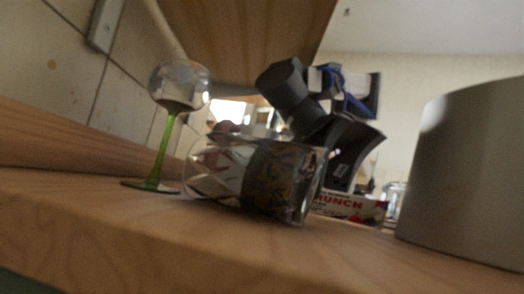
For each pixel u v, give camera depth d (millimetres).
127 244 89
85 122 291
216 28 363
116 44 305
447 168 181
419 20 2350
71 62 251
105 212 99
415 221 194
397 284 76
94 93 292
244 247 86
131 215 103
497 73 2598
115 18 270
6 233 106
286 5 292
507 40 2389
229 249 81
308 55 387
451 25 2337
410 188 211
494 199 155
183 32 389
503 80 165
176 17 355
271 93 304
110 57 302
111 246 91
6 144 190
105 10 253
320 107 336
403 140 2773
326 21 306
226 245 84
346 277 73
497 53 2588
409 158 2737
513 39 2363
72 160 258
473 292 84
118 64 319
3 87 197
